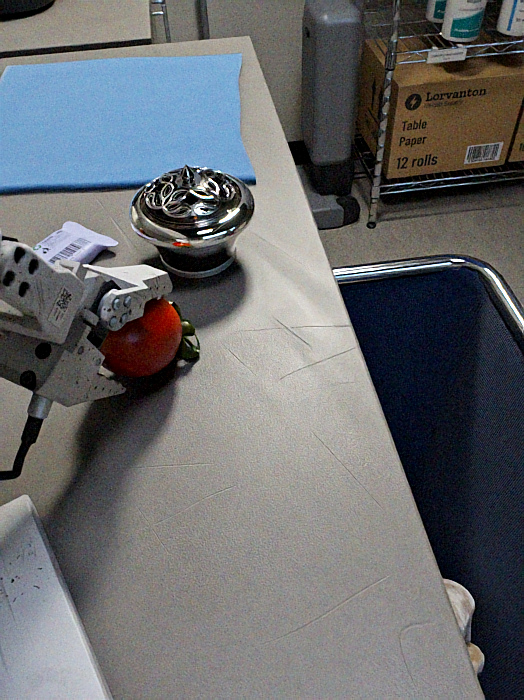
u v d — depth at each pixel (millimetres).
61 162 606
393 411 823
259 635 297
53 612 293
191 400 399
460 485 747
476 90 1769
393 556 322
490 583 692
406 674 283
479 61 1820
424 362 753
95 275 300
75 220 544
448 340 715
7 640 284
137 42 842
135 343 360
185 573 320
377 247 1959
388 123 1853
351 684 281
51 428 387
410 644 292
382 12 1962
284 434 378
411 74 1773
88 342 304
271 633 298
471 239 1971
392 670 285
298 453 368
